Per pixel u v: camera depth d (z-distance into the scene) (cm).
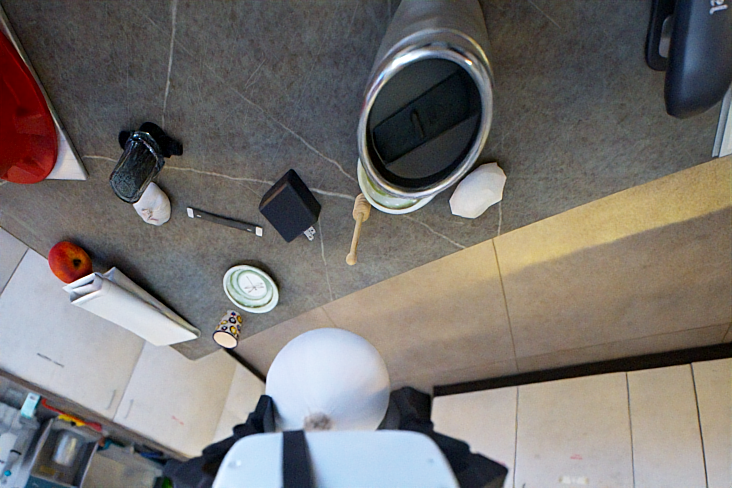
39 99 31.8
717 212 83.9
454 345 170.2
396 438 14.5
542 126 26.7
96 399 152.6
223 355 208.9
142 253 52.8
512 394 172.9
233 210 42.5
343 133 31.5
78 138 36.8
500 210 34.5
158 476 219.5
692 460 117.7
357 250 44.1
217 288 57.1
